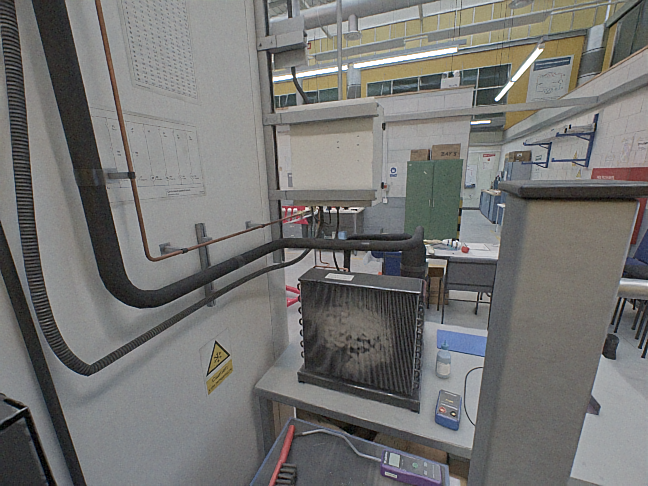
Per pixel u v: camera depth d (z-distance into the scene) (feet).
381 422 3.131
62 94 1.536
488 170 36.201
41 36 1.476
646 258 9.539
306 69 15.064
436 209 16.435
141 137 2.214
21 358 1.640
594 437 2.895
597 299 0.404
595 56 29.390
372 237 4.431
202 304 2.662
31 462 1.108
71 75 1.542
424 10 34.513
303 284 3.414
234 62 3.152
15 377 1.621
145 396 2.397
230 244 3.290
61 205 1.769
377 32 36.850
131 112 2.129
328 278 3.348
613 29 27.846
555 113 19.436
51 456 1.806
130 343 2.019
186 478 2.891
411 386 3.241
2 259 1.479
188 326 2.785
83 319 1.924
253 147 3.580
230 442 3.536
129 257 2.191
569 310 0.419
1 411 1.067
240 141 3.336
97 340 2.015
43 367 1.664
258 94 3.593
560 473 0.485
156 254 2.407
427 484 2.552
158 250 2.422
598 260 0.392
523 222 0.416
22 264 1.617
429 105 16.593
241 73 3.274
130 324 2.234
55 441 1.820
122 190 2.105
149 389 2.429
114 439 2.175
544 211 0.400
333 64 14.523
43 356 1.665
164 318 2.522
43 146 1.669
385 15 36.081
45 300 1.550
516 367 0.467
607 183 0.363
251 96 3.475
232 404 3.523
